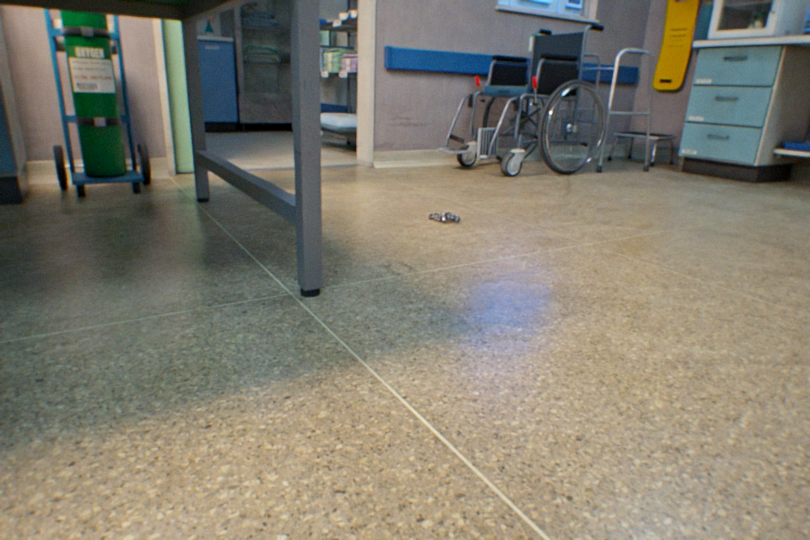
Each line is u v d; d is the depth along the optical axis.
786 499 0.726
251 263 1.577
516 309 1.322
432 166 3.686
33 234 1.772
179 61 2.830
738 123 3.459
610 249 1.871
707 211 2.573
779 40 3.174
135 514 0.657
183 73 2.857
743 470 0.779
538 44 3.688
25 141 2.543
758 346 1.176
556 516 0.680
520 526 0.662
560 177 3.432
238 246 1.734
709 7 3.986
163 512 0.662
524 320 1.261
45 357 1.010
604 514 0.687
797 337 1.229
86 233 1.808
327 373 0.995
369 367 1.023
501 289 1.452
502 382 0.988
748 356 1.128
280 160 3.676
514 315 1.286
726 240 2.055
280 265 1.570
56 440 0.783
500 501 0.701
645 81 4.603
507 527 0.660
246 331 1.148
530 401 0.931
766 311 1.374
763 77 3.300
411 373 1.007
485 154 3.228
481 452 0.795
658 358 1.103
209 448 0.780
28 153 2.563
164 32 2.756
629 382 1.006
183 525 0.644
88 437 0.793
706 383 1.014
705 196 2.969
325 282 1.450
